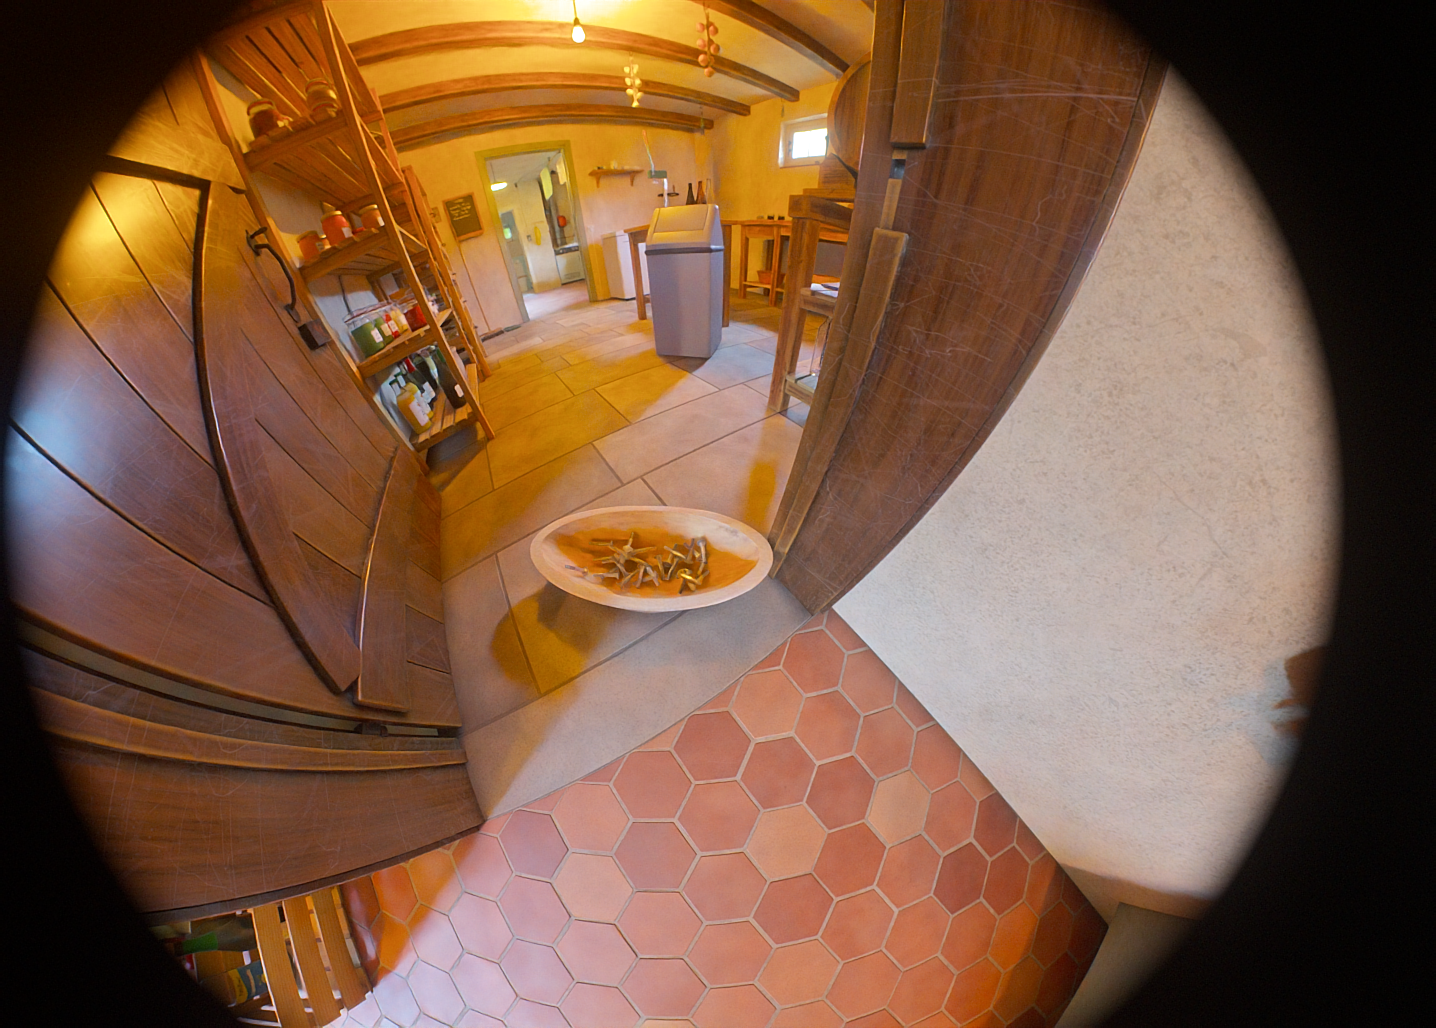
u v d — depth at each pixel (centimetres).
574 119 147.7
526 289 598.6
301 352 32.9
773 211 216.3
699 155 222.5
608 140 178.8
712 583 64.4
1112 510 11.1
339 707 22.6
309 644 21.9
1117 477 10.1
